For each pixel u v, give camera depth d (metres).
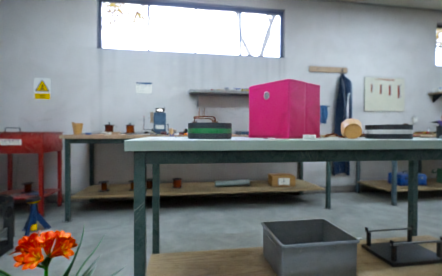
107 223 2.361
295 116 1.127
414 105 3.802
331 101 3.591
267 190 2.842
